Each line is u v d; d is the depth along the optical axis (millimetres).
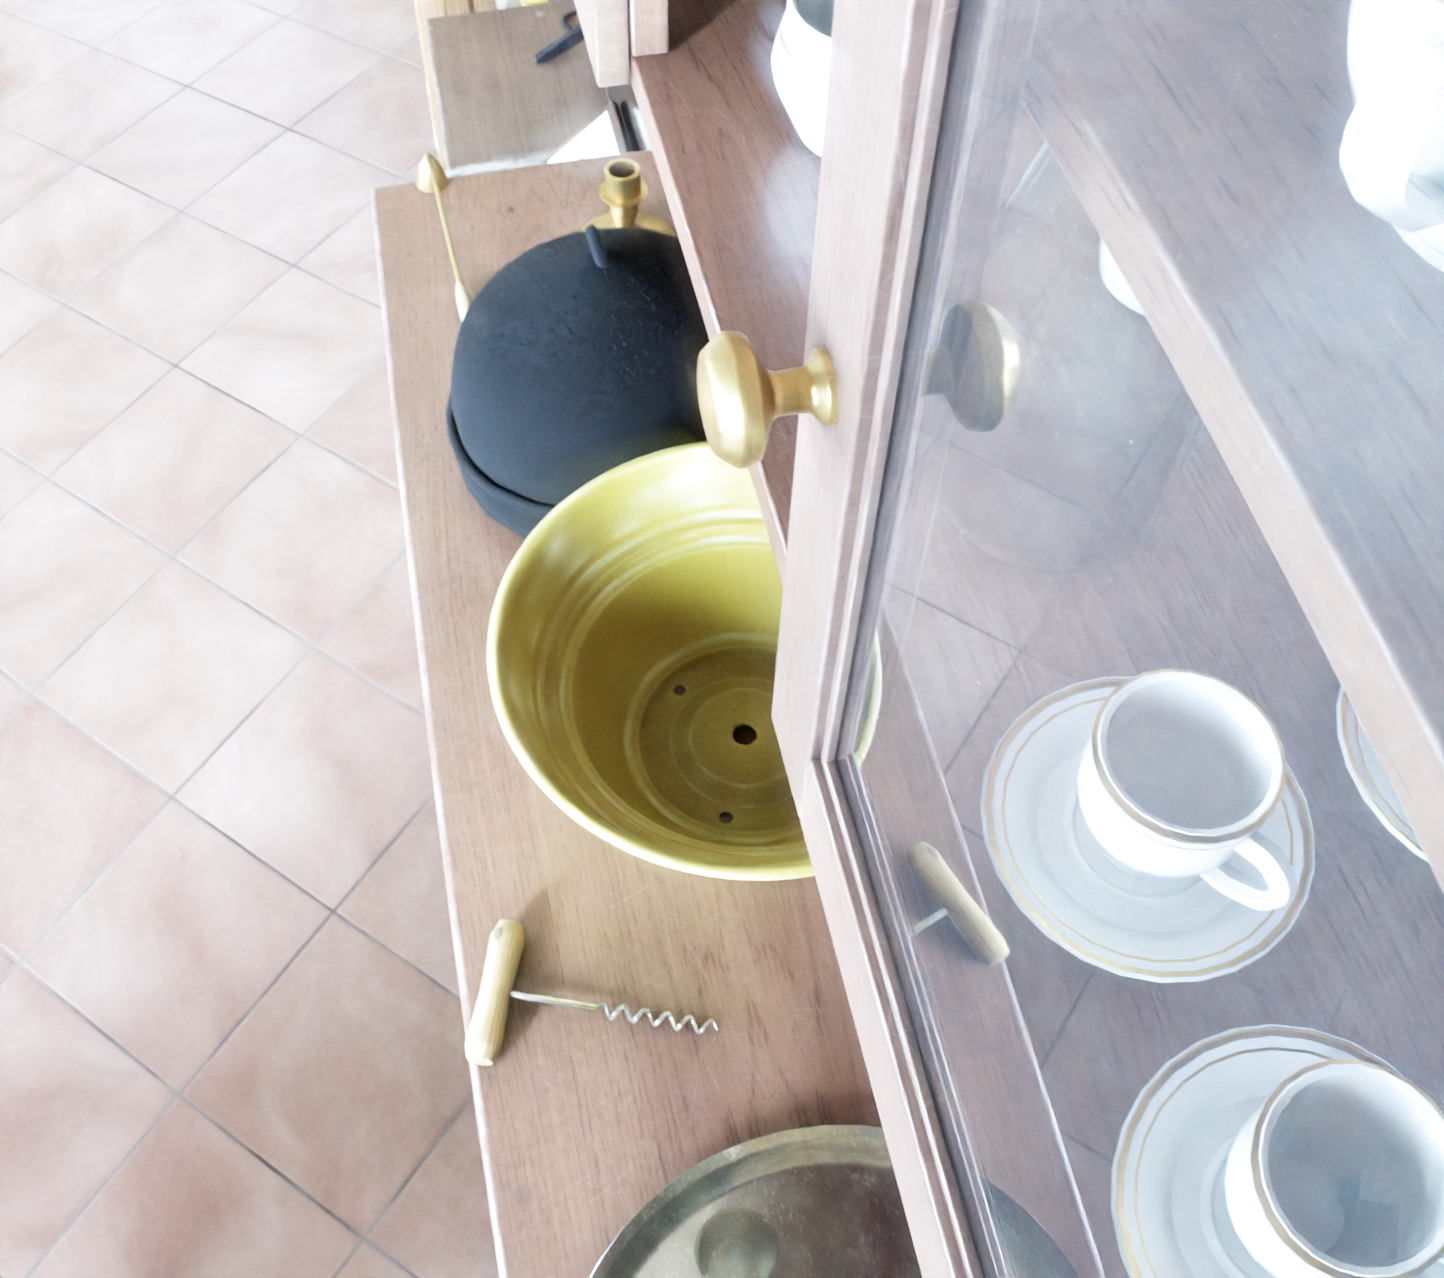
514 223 1285
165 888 1891
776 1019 873
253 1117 1719
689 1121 837
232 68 2945
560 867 930
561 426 986
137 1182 1671
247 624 2134
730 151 694
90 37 3032
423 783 1984
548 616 931
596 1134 833
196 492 2279
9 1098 1725
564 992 883
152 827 1943
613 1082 851
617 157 1339
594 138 1674
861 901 445
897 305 303
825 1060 858
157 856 1918
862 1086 849
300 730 2031
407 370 1181
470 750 979
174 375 2427
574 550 944
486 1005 856
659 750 974
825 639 416
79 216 2675
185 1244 1630
